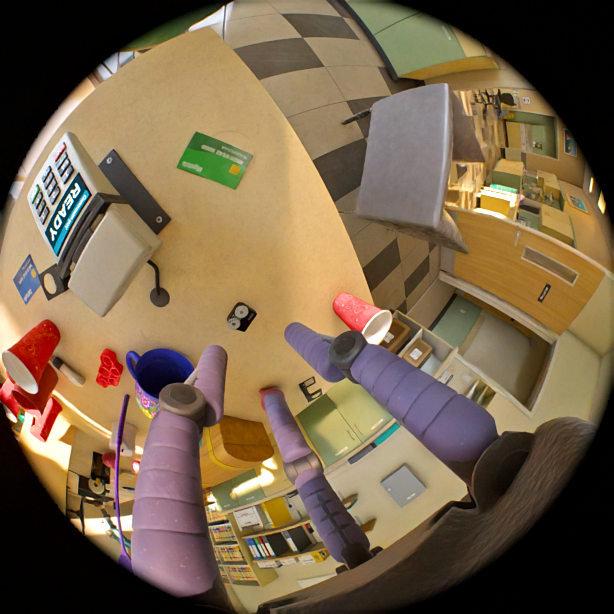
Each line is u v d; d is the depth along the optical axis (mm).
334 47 333
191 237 189
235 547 732
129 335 191
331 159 847
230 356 305
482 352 2211
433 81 471
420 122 351
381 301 1757
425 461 1048
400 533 618
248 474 1340
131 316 184
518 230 802
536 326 967
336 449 1224
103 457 188
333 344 59
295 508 1209
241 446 327
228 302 257
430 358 1670
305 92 542
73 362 134
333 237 290
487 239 1209
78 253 64
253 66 345
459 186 1605
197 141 130
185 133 117
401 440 1315
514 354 1747
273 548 723
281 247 257
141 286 178
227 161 161
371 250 1352
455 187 1564
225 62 70
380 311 275
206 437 323
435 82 468
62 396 118
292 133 174
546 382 613
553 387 521
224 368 70
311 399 434
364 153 901
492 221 1032
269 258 257
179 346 246
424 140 376
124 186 109
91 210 60
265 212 220
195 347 262
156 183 133
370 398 1392
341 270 333
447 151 333
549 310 737
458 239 603
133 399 231
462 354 2435
